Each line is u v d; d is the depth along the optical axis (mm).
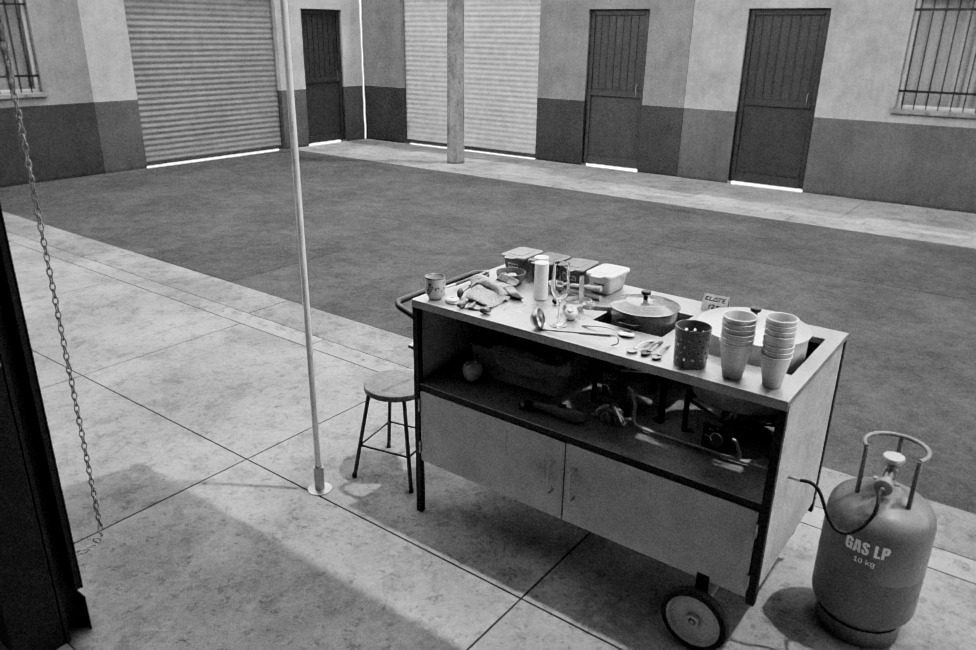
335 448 3576
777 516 2305
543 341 2492
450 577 2743
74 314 5191
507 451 2728
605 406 2646
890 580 2319
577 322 2596
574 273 2920
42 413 2204
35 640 2341
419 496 3093
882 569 2312
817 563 2514
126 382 4211
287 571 2762
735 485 2277
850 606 2399
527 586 2703
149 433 3686
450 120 11051
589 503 2571
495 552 2877
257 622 2523
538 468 2664
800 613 2594
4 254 2027
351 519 3060
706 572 2368
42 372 4318
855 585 2369
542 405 2683
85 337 4811
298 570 2768
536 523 3050
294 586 2688
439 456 2954
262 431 3718
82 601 2460
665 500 2383
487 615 2567
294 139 2725
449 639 2463
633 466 2427
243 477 3336
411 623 2528
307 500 3179
